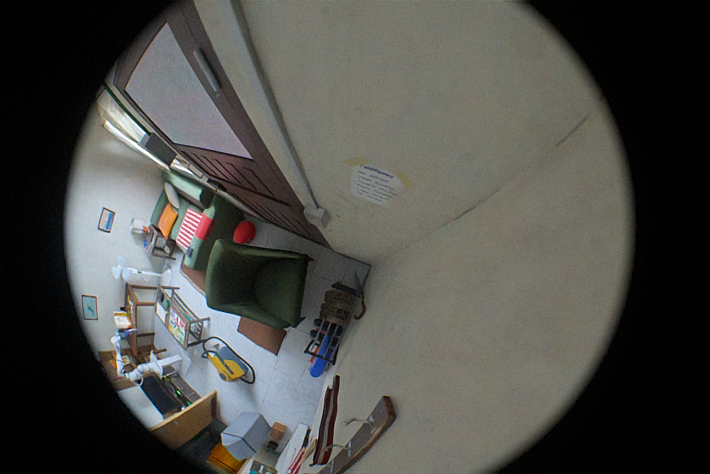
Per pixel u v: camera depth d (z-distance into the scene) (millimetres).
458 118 131
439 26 56
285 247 1877
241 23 65
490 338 112
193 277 1740
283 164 385
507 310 109
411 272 473
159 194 1493
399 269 622
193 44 75
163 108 241
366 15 65
